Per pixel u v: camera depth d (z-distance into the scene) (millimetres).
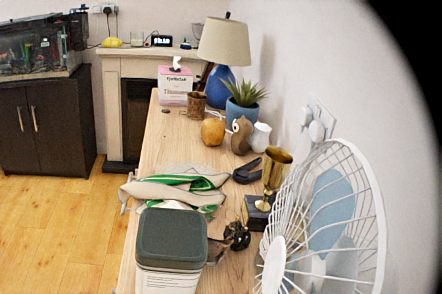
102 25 1578
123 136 1933
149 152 798
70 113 1670
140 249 382
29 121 1739
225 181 704
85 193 1928
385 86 278
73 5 1493
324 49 460
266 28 818
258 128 742
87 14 1397
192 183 691
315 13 452
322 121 515
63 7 1506
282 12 646
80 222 1744
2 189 1993
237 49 807
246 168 714
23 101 1644
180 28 1522
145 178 667
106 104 1797
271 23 760
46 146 1855
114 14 1516
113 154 2054
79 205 1849
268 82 879
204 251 376
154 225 413
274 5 695
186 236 396
